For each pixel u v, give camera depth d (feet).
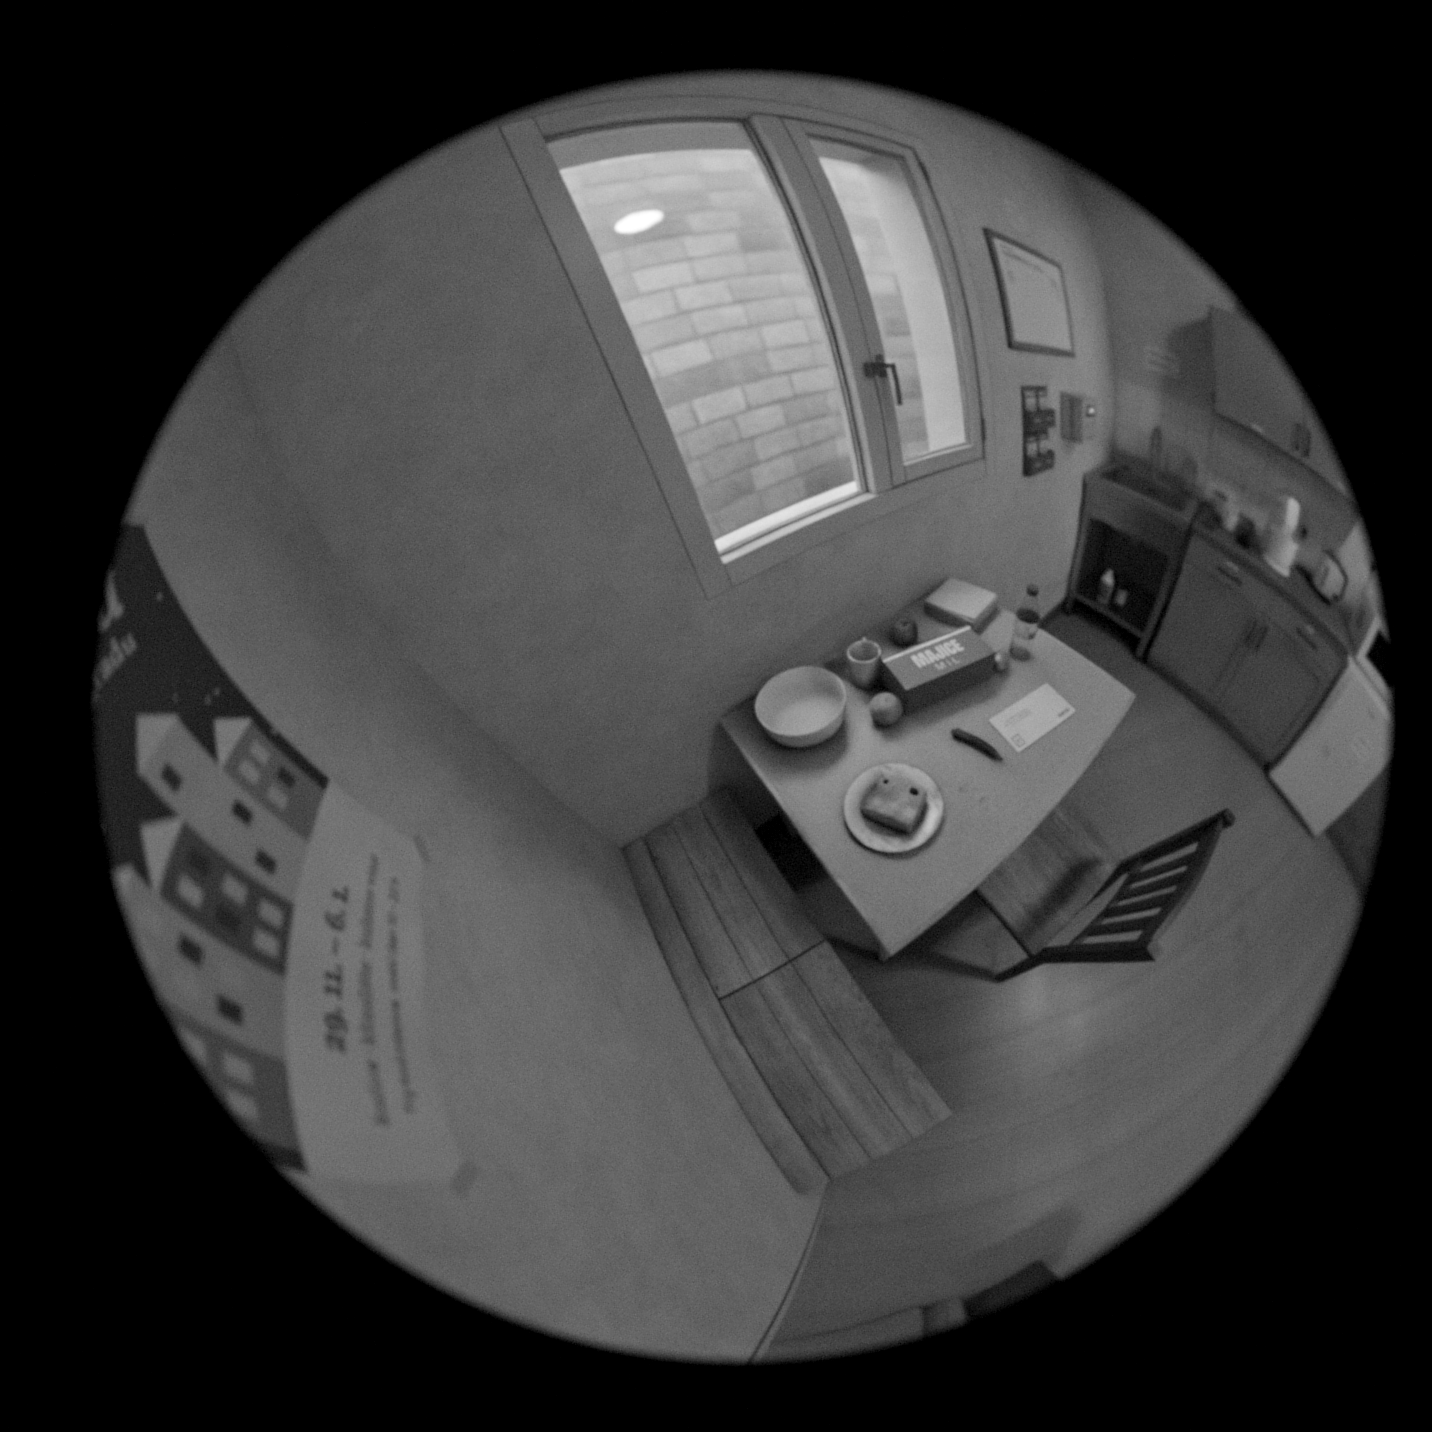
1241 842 2.259
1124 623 4.748
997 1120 1.996
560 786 3.146
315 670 1.032
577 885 2.574
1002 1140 1.788
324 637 1.140
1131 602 4.927
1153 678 4.469
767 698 3.197
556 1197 0.520
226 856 0.357
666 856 3.769
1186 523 2.677
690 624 2.848
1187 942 2.118
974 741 2.497
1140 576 5.016
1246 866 2.027
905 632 3.214
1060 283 1.601
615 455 1.899
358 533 1.354
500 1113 0.708
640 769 3.467
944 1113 1.601
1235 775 2.801
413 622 1.840
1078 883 2.334
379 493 1.311
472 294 0.869
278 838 0.592
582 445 1.775
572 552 2.141
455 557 1.785
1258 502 1.625
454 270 0.695
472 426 1.399
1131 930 1.359
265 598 0.752
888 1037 2.172
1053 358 2.439
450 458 1.442
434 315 0.842
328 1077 0.286
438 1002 0.878
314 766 0.878
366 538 1.402
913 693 2.716
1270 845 1.843
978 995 3.080
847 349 1.960
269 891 0.471
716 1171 1.219
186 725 0.305
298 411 0.678
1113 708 2.263
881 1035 2.200
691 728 3.463
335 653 1.201
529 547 1.990
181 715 0.286
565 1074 1.144
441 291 0.754
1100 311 1.952
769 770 2.945
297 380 0.545
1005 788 2.261
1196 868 1.122
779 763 2.960
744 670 3.351
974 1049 2.690
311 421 0.780
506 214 0.550
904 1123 1.648
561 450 1.737
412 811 1.375
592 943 2.223
